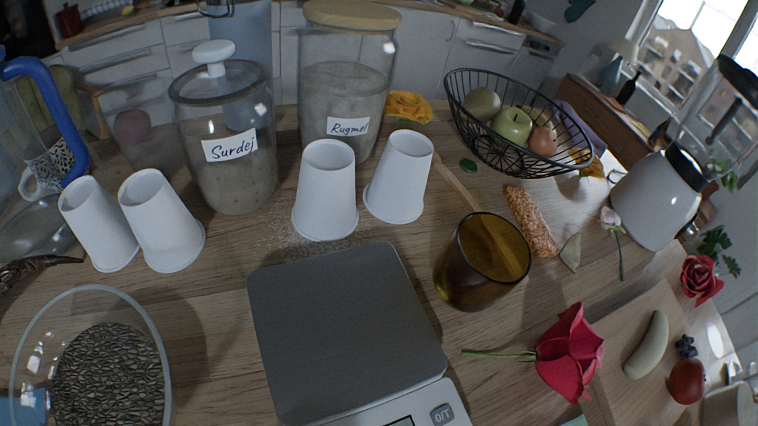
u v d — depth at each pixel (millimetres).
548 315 304
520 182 440
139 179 229
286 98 1601
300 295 255
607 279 350
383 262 287
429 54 1607
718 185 817
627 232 417
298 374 215
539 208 411
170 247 252
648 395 228
